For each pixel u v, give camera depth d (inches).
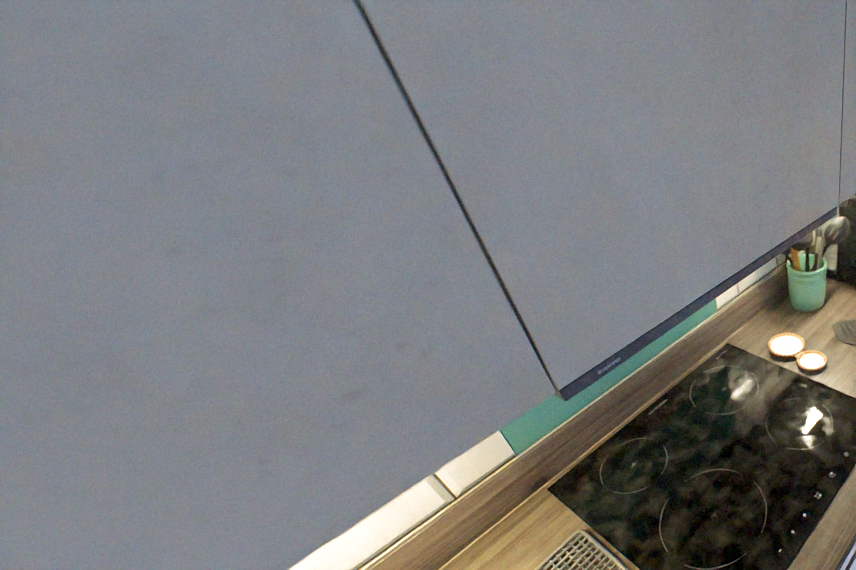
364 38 10.22
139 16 7.87
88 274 8.28
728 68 19.63
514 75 12.94
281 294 10.45
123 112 8.04
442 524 30.40
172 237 8.92
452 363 14.09
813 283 52.99
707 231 21.93
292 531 12.08
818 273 52.26
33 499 8.57
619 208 17.33
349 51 10.09
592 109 15.17
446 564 31.52
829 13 24.38
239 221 9.57
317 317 11.10
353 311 11.64
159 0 7.98
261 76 9.19
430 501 29.60
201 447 10.18
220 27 8.59
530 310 15.66
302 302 10.79
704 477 36.42
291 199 10.09
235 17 8.70
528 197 14.37
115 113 7.98
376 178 11.17
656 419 41.80
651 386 43.47
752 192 23.87
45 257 7.88
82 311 8.35
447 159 12.26
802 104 25.04
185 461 10.05
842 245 57.66
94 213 8.13
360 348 12.02
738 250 24.51
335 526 12.88
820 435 39.47
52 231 7.85
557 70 13.85
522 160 13.86
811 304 54.76
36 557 8.82
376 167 11.11
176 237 8.96
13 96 7.20
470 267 13.62
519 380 16.18
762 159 23.67
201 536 10.65
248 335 10.22
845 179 32.35
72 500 8.95
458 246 13.17
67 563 9.15
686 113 18.52
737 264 24.85
